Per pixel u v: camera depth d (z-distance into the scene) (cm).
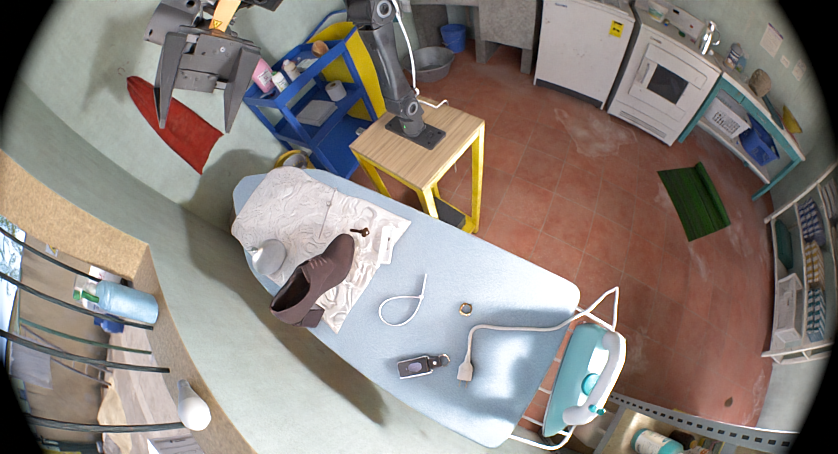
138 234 45.3
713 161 117.5
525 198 145.9
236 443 23.0
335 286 53.7
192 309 43.4
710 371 69.5
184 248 67.8
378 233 56.6
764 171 66.9
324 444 33.5
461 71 208.1
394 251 54.1
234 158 128.5
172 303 38.3
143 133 69.3
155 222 61.9
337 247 52.3
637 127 147.9
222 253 98.5
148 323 35.9
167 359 30.9
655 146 138.0
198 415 22.1
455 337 44.8
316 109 133.8
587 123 158.4
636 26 87.1
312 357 68.3
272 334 64.8
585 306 114.4
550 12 113.3
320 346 81.2
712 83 63.9
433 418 39.4
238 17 81.0
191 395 24.2
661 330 95.0
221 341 42.4
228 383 32.3
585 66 134.9
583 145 151.7
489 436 35.8
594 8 90.7
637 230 121.0
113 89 42.7
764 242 73.9
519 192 148.3
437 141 64.7
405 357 45.1
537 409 99.8
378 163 67.4
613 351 28.7
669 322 94.8
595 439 62.0
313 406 43.9
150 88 60.1
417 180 62.2
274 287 57.0
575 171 145.5
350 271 54.4
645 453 33.5
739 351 61.5
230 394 30.1
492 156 162.4
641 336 98.3
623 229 123.8
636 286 109.6
